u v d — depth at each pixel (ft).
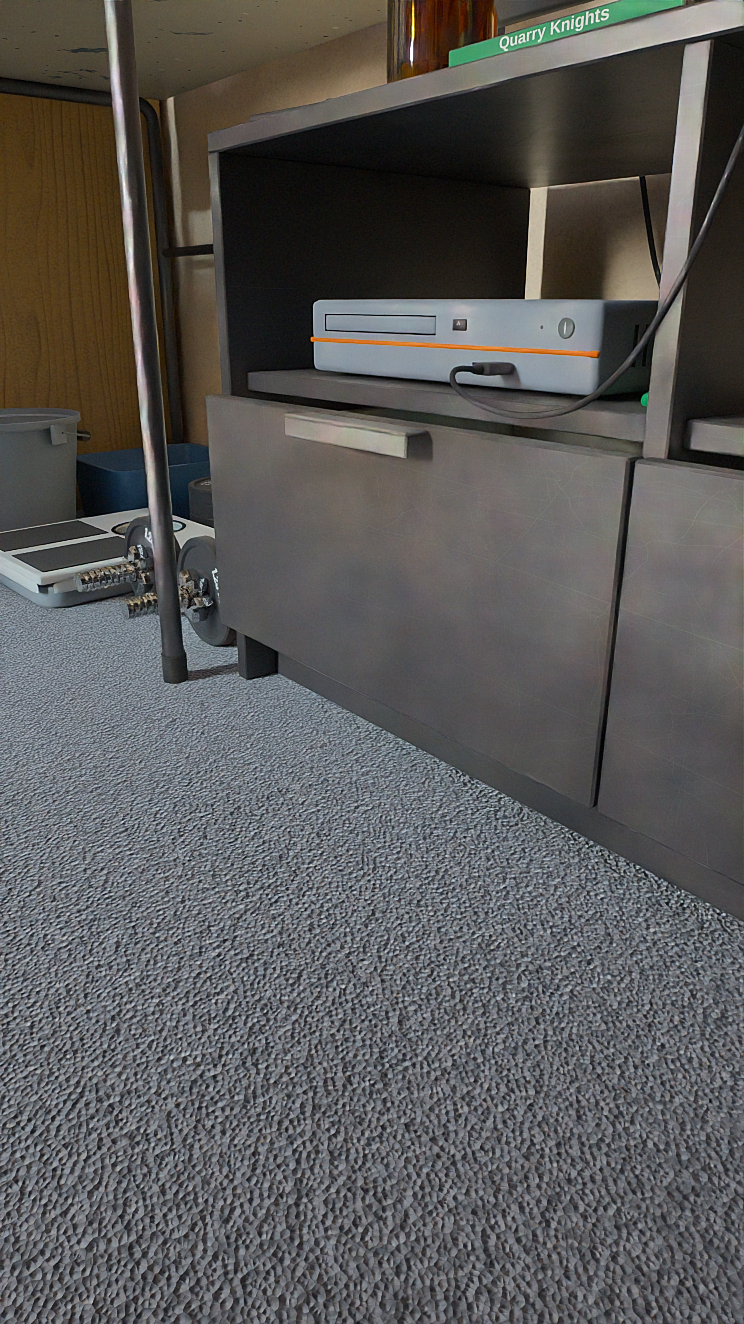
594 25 1.512
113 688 2.916
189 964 1.700
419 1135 1.348
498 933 1.785
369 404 2.239
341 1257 1.171
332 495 2.251
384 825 2.155
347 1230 1.206
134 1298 1.118
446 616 2.027
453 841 2.091
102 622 3.515
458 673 2.043
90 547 3.941
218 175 2.406
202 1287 1.132
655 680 1.625
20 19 3.475
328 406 2.866
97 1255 1.170
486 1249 1.180
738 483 1.409
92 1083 1.436
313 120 2.057
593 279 3.193
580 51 1.498
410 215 2.856
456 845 2.076
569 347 1.820
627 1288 1.130
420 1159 1.309
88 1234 1.198
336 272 2.738
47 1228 1.205
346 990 1.637
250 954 1.727
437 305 2.078
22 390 4.990
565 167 2.658
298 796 2.281
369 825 2.155
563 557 1.722
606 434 1.719
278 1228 1.208
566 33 1.559
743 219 1.520
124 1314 1.100
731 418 1.602
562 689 1.807
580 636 1.737
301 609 2.492
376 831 2.131
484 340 1.991
